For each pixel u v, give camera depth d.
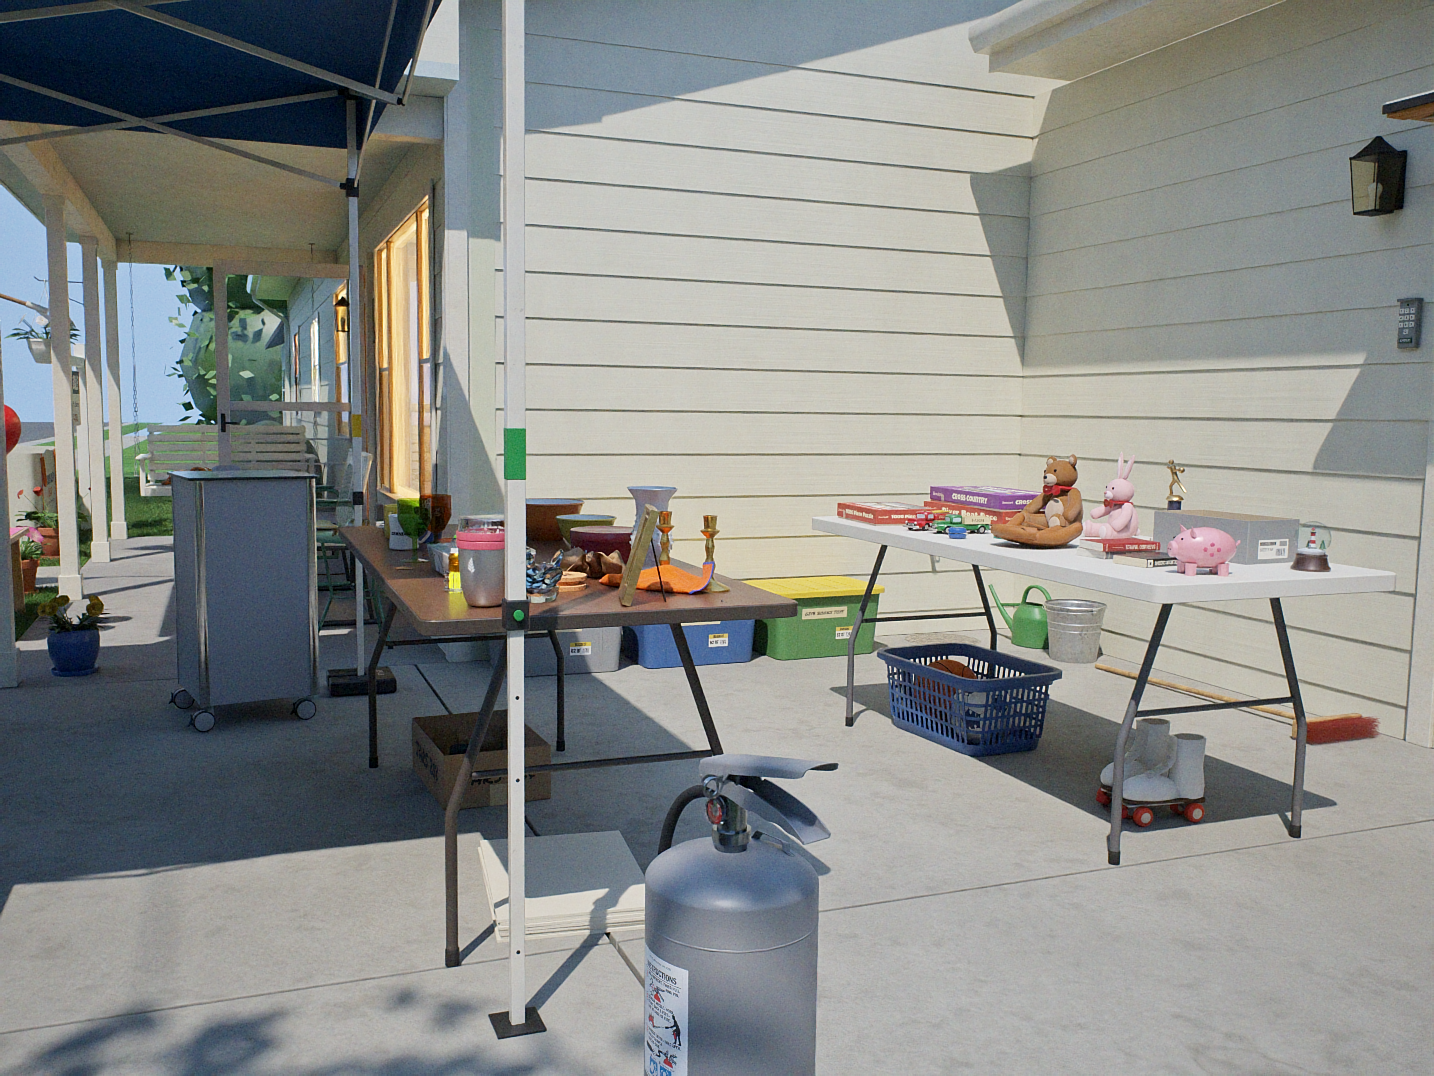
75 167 6.859
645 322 5.618
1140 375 5.553
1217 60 5.068
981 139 6.142
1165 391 5.404
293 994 2.362
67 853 3.082
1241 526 3.228
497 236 5.336
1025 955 2.574
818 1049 2.184
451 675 5.178
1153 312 5.458
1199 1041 2.229
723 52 5.610
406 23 3.554
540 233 5.403
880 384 6.082
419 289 6.109
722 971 1.329
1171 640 5.406
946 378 6.215
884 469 6.139
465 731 3.906
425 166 5.812
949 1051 2.183
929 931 2.687
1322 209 4.609
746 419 5.846
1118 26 5.087
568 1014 2.298
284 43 4.342
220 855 3.083
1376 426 4.417
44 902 2.779
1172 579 2.912
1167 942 2.646
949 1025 2.275
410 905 2.790
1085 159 5.857
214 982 2.406
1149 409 5.497
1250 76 4.912
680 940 1.345
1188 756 3.408
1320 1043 2.227
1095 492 5.856
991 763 3.981
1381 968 2.533
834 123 5.849
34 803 3.461
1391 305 4.340
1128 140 5.578
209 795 3.553
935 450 6.229
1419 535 4.262
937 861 3.106
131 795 3.543
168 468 9.939
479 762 3.462
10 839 3.175
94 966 2.468
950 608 6.359
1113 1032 2.257
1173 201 5.328
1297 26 4.689
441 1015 2.288
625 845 3.050
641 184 5.537
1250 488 4.968
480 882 2.930
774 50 5.697
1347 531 4.544
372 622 6.351
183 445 10.003
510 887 2.220
